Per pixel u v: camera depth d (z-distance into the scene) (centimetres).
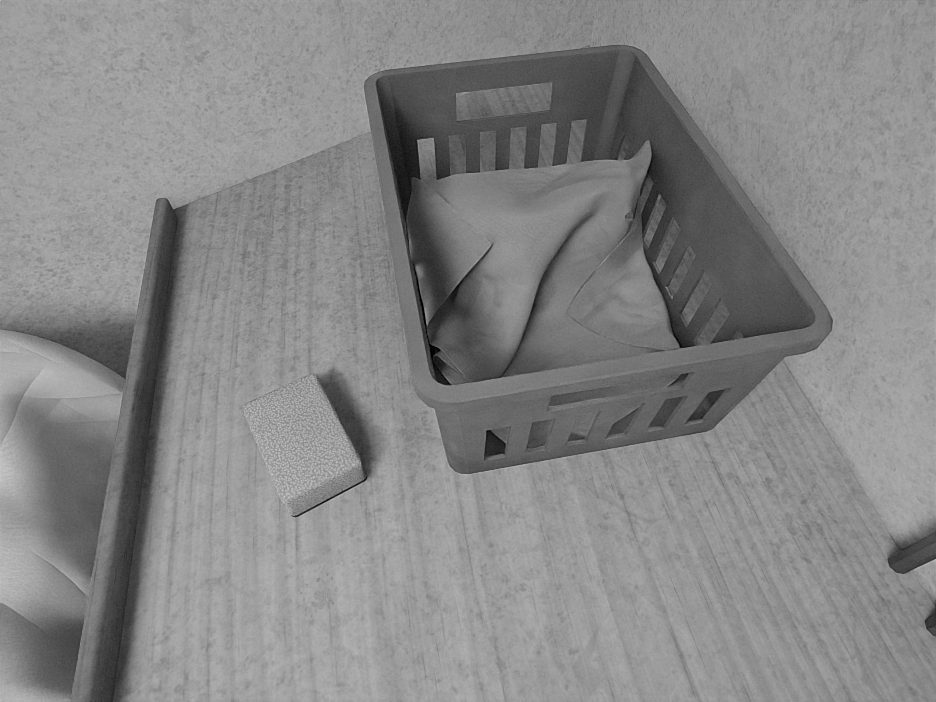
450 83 51.9
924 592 39.1
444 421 36.2
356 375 49.5
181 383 49.2
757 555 40.6
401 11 61.9
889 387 39.7
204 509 42.9
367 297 54.5
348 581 39.9
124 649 37.6
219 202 62.4
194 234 59.6
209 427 46.8
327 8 57.3
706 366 33.6
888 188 37.4
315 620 38.5
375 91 49.0
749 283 40.3
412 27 63.9
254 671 36.8
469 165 58.6
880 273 39.0
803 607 38.6
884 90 36.6
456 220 47.1
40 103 49.1
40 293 60.1
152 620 38.6
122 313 67.2
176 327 52.7
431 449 45.5
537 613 38.6
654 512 42.4
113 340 69.0
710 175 43.3
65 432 49.7
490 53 72.2
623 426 46.0
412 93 52.0
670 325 50.3
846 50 38.9
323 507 42.9
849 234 41.1
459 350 49.3
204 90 55.9
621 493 43.3
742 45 49.2
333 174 64.9
